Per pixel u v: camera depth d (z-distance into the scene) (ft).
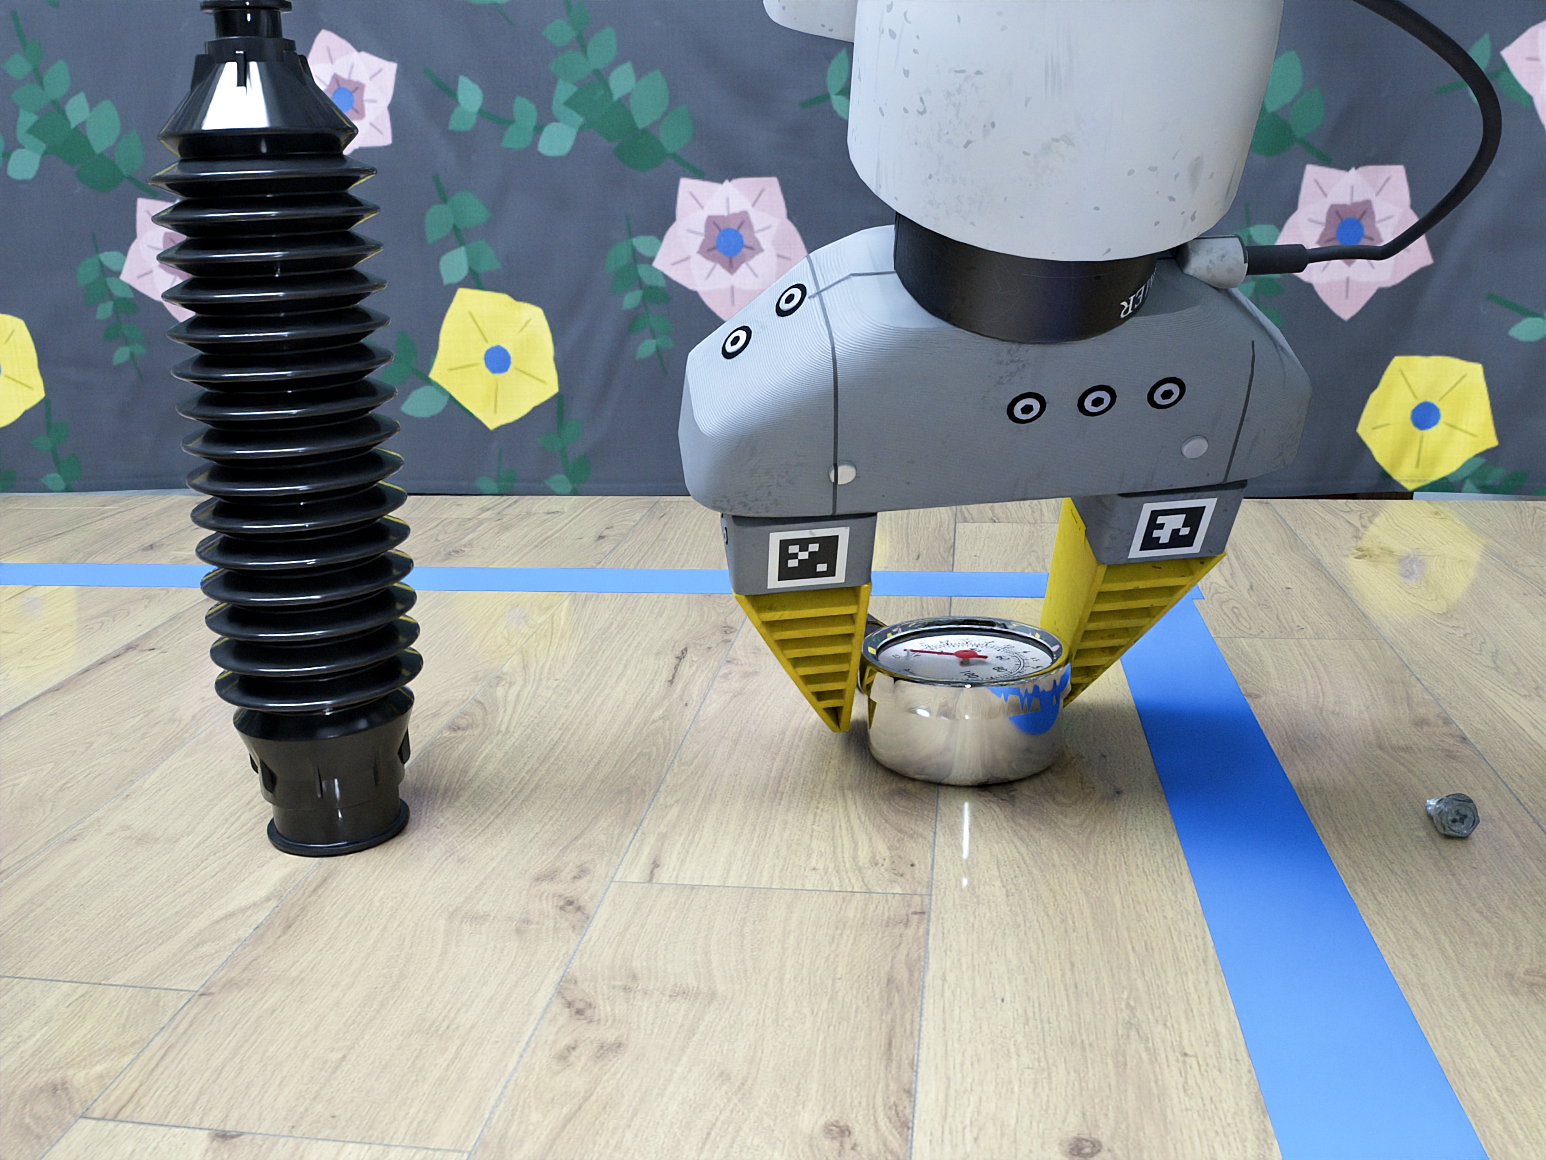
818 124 2.091
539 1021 0.862
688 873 1.041
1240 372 0.980
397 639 1.066
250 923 0.984
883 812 1.130
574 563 1.877
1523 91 1.964
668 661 1.493
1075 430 0.991
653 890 1.017
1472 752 1.205
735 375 0.978
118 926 0.982
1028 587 1.713
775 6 0.994
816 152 2.101
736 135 2.105
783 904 0.993
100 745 1.306
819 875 1.032
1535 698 1.320
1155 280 0.964
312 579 1.017
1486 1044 0.806
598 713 1.354
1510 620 1.543
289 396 0.980
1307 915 0.953
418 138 2.165
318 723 1.044
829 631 1.150
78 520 2.206
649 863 1.057
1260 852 1.042
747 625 1.603
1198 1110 0.761
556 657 1.514
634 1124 0.765
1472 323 2.064
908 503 1.019
